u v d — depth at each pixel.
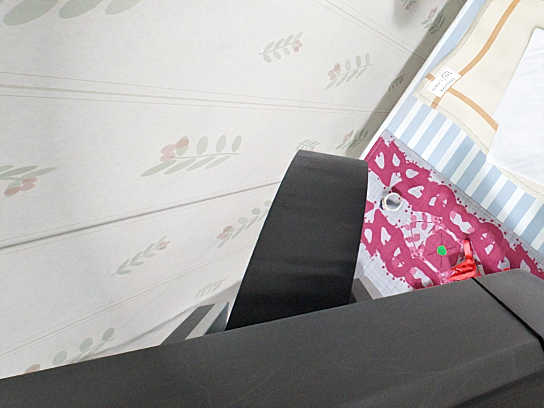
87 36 0.177
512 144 0.356
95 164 0.220
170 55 0.219
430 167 0.377
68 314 0.275
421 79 0.396
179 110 0.248
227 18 0.237
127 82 0.207
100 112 0.204
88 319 0.297
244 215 0.408
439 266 0.360
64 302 0.265
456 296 0.051
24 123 0.177
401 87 0.586
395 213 0.381
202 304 0.453
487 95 0.372
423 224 0.371
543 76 0.354
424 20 0.504
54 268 0.240
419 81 0.396
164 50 0.214
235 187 0.360
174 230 0.321
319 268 0.075
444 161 0.376
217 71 0.256
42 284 0.240
